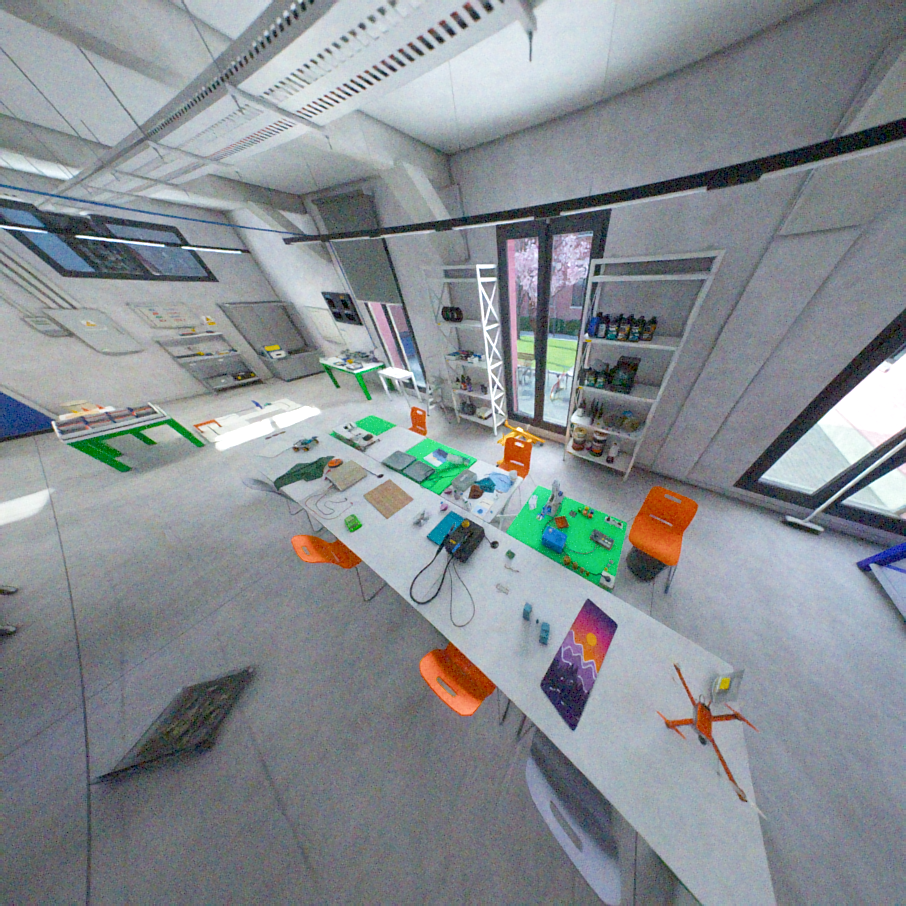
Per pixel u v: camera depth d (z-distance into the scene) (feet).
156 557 8.683
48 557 8.945
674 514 7.096
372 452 9.279
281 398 19.038
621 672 4.101
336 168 9.865
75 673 6.462
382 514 6.793
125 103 7.118
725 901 2.847
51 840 4.833
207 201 15.891
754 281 6.414
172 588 7.830
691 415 8.945
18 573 8.574
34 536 9.649
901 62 3.912
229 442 14.218
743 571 7.703
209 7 4.438
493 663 4.210
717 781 3.346
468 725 5.277
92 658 6.652
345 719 5.435
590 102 6.277
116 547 9.082
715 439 9.139
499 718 5.055
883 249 5.498
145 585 7.961
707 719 3.499
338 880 4.224
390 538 6.189
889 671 6.037
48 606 7.712
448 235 9.136
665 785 3.309
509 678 4.061
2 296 14.224
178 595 7.655
